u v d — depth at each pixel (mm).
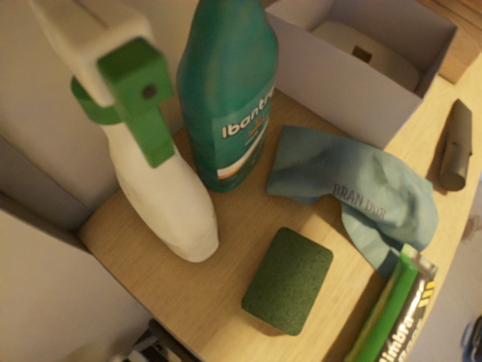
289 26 312
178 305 287
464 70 410
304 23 428
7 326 316
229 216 330
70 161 275
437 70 290
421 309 241
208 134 227
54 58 194
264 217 331
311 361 267
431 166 368
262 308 259
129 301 686
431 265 287
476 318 1124
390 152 374
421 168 366
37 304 355
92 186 327
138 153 158
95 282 474
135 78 66
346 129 377
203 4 160
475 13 327
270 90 242
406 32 411
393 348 225
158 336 531
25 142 215
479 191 1419
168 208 189
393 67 424
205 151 256
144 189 175
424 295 246
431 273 284
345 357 253
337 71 316
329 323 283
